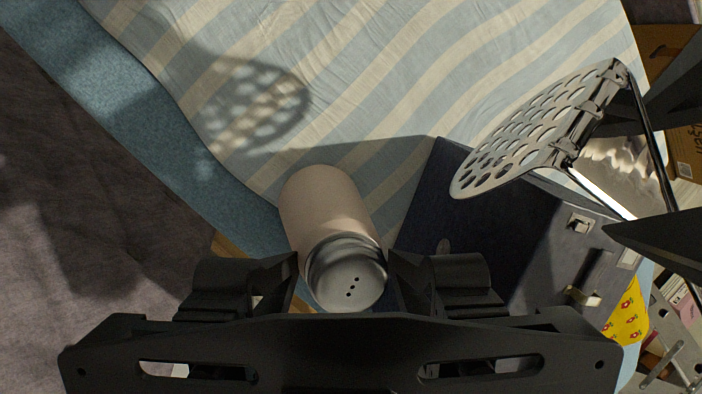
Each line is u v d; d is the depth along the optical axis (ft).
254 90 0.773
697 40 0.346
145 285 1.576
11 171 1.268
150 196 2.015
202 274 0.400
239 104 0.772
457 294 0.385
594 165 0.385
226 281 0.398
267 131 0.807
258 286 0.433
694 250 0.264
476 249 0.664
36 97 1.620
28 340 0.983
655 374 3.493
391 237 0.982
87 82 0.676
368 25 0.791
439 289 0.399
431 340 0.271
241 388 0.277
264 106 0.789
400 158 0.916
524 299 0.565
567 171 0.366
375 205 0.939
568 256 0.557
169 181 0.793
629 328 1.414
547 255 0.543
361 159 0.890
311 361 0.273
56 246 1.273
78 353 0.270
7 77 1.497
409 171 0.935
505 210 0.616
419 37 0.830
